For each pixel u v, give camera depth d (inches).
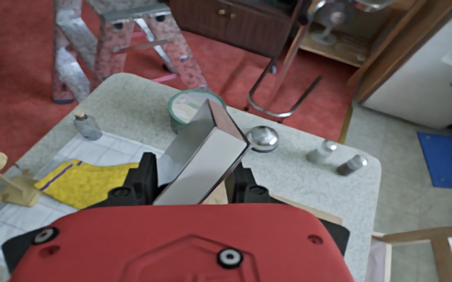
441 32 49.70
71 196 21.26
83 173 22.29
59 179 21.67
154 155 6.64
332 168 27.01
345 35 76.45
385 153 65.91
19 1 74.61
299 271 3.26
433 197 61.28
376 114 72.52
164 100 28.29
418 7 54.60
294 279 3.15
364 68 70.60
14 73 61.76
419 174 64.11
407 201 59.68
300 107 69.74
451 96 60.54
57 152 23.52
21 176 21.27
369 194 26.08
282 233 3.82
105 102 27.03
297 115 68.15
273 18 64.98
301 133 28.75
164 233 3.63
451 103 62.11
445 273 27.79
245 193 5.52
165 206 4.15
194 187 6.24
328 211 24.49
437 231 29.39
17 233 19.75
